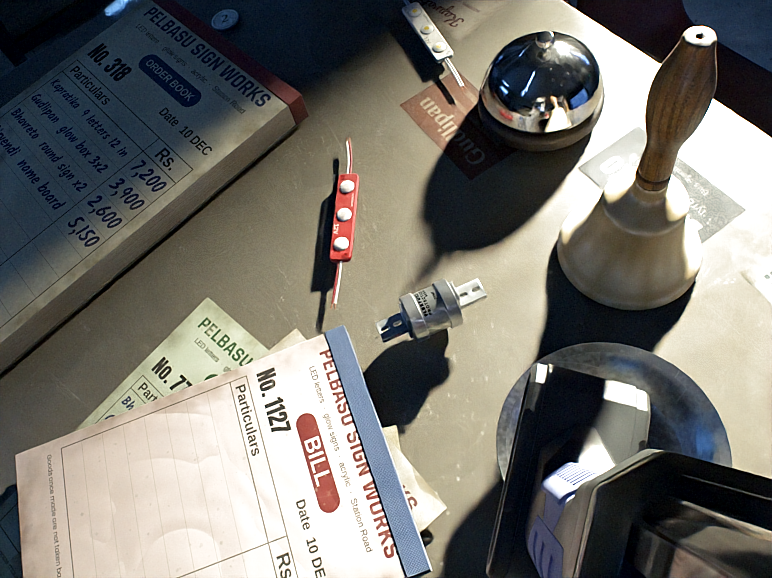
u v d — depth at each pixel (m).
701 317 0.361
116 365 0.417
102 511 0.354
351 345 0.374
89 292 0.437
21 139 0.494
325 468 0.342
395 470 0.334
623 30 0.974
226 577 0.326
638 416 0.257
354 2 0.535
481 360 0.373
